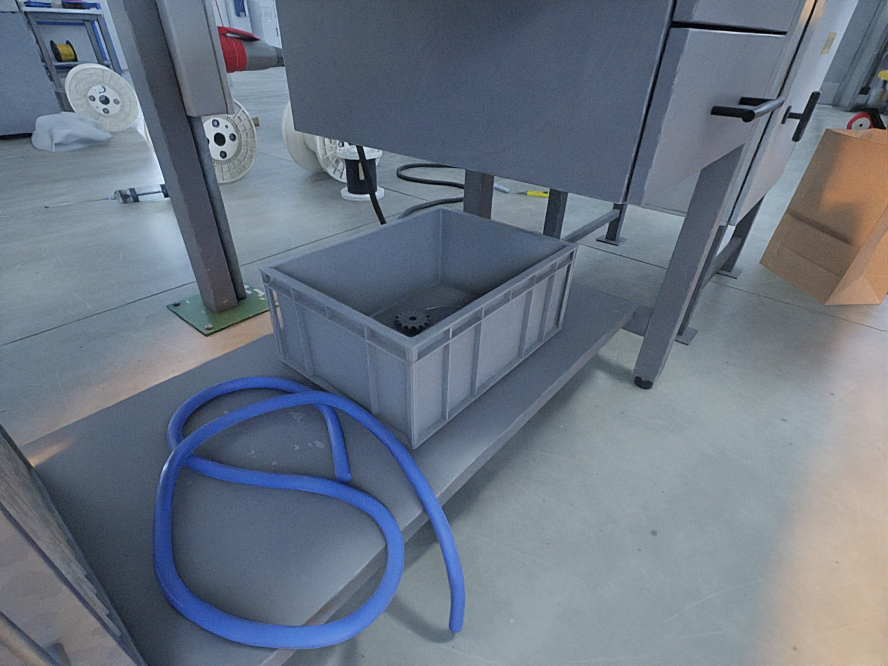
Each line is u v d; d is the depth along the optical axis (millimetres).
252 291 1321
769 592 643
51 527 420
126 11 837
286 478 532
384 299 860
